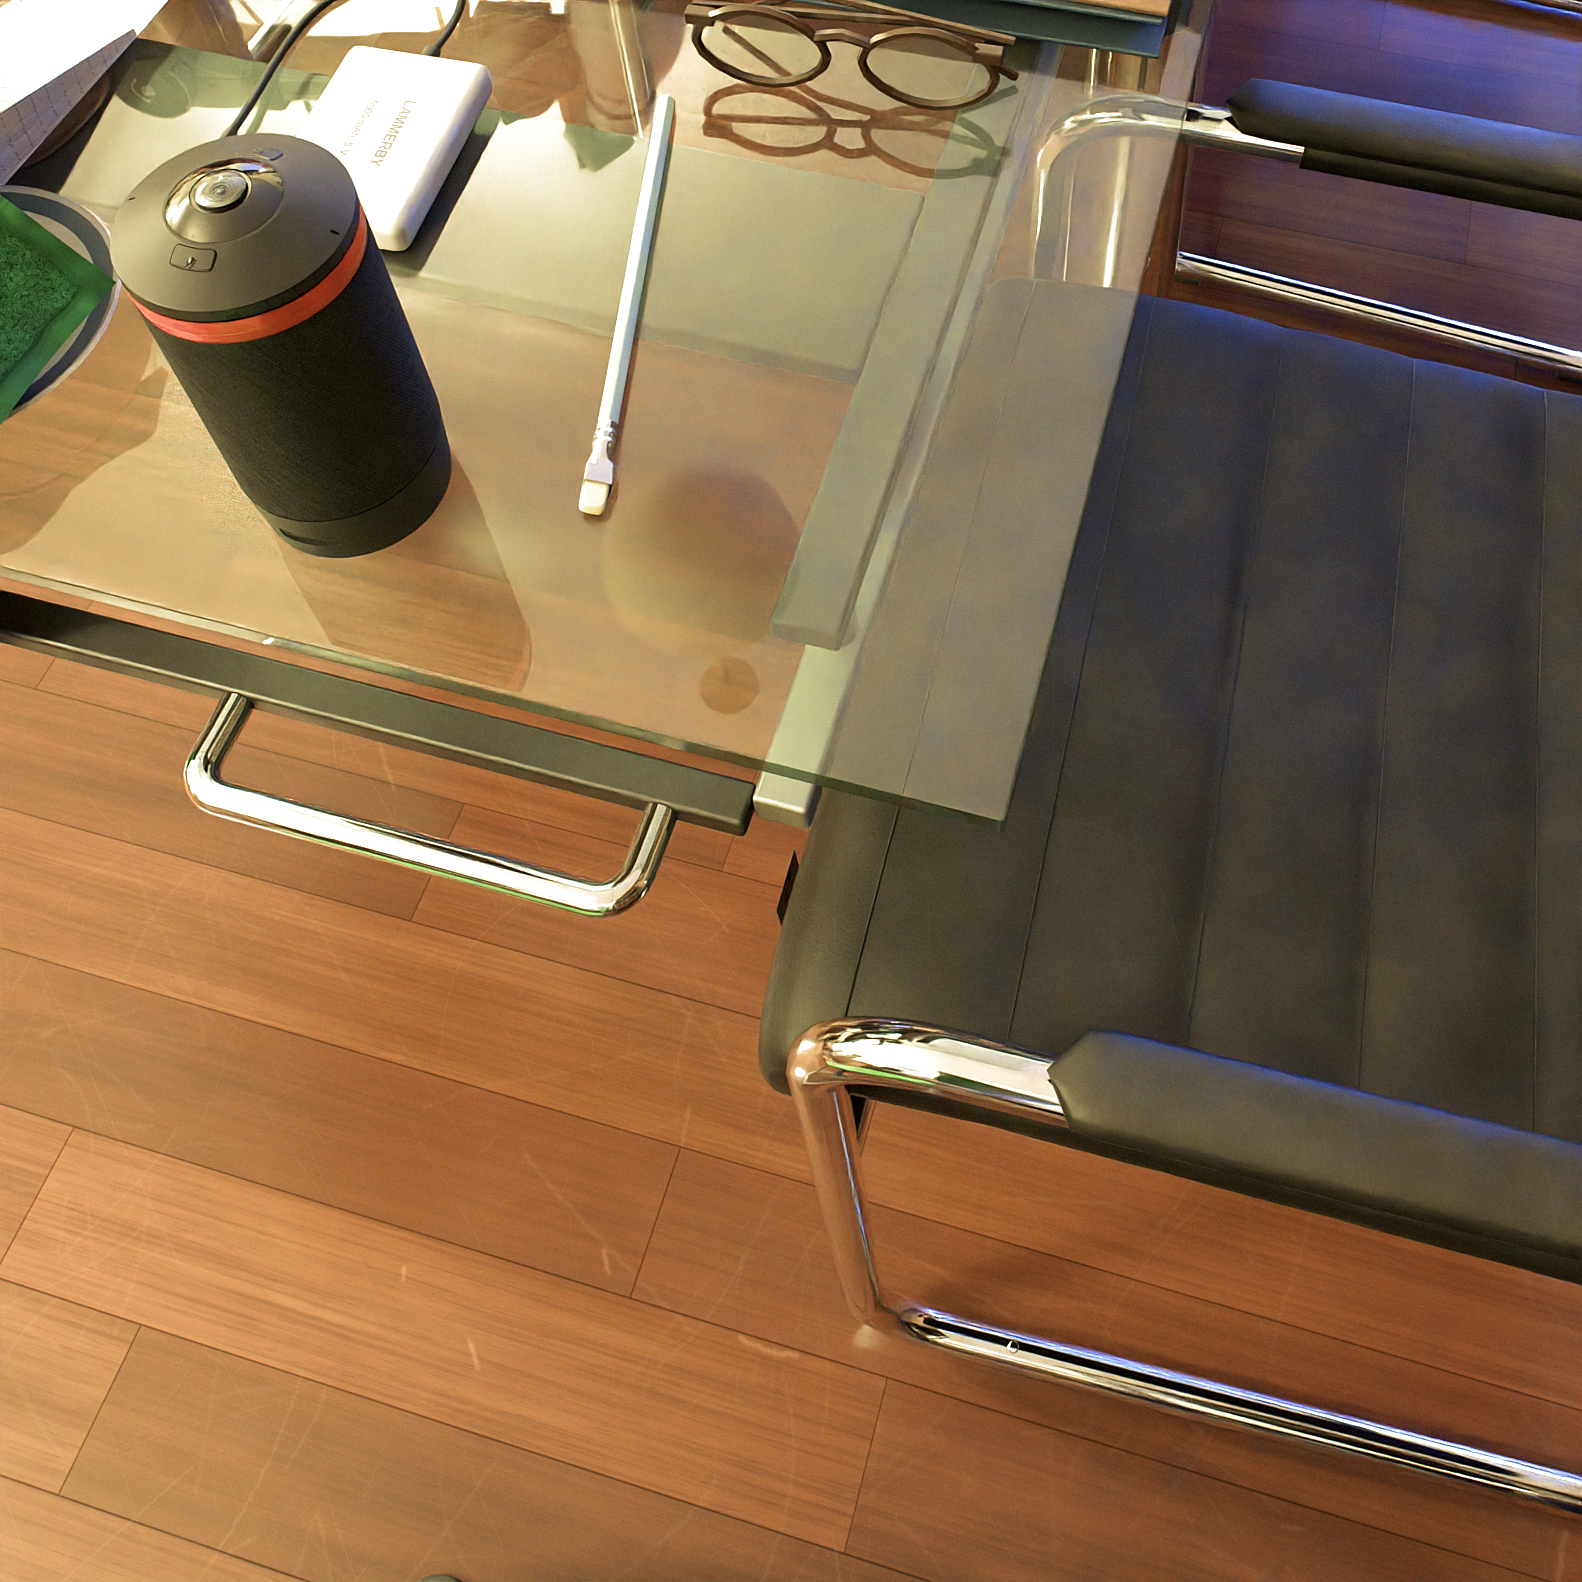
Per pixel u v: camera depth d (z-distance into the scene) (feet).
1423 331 5.096
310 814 1.925
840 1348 3.524
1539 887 2.654
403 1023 3.915
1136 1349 3.526
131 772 4.283
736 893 4.105
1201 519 2.979
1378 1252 3.640
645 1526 3.336
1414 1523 3.348
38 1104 3.803
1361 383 3.185
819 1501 3.363
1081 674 2.798
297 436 1.681
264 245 1.550
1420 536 3.010
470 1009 3.935
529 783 4.273
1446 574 2.966
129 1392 3.467
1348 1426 3.373
